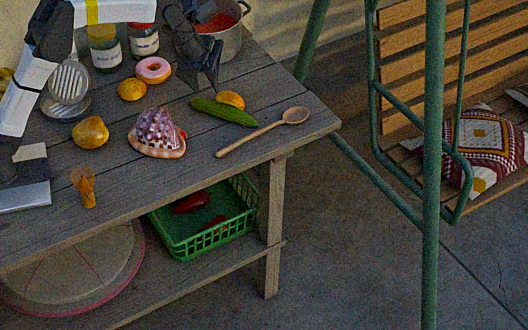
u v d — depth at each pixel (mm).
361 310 2196
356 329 2148
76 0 1334
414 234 2415
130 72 1840
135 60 1877
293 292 2237
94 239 2010
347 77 2627
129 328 2133
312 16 1866
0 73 1683
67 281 1907
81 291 1885
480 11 2101
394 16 1925
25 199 1504
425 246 1812
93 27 1772
